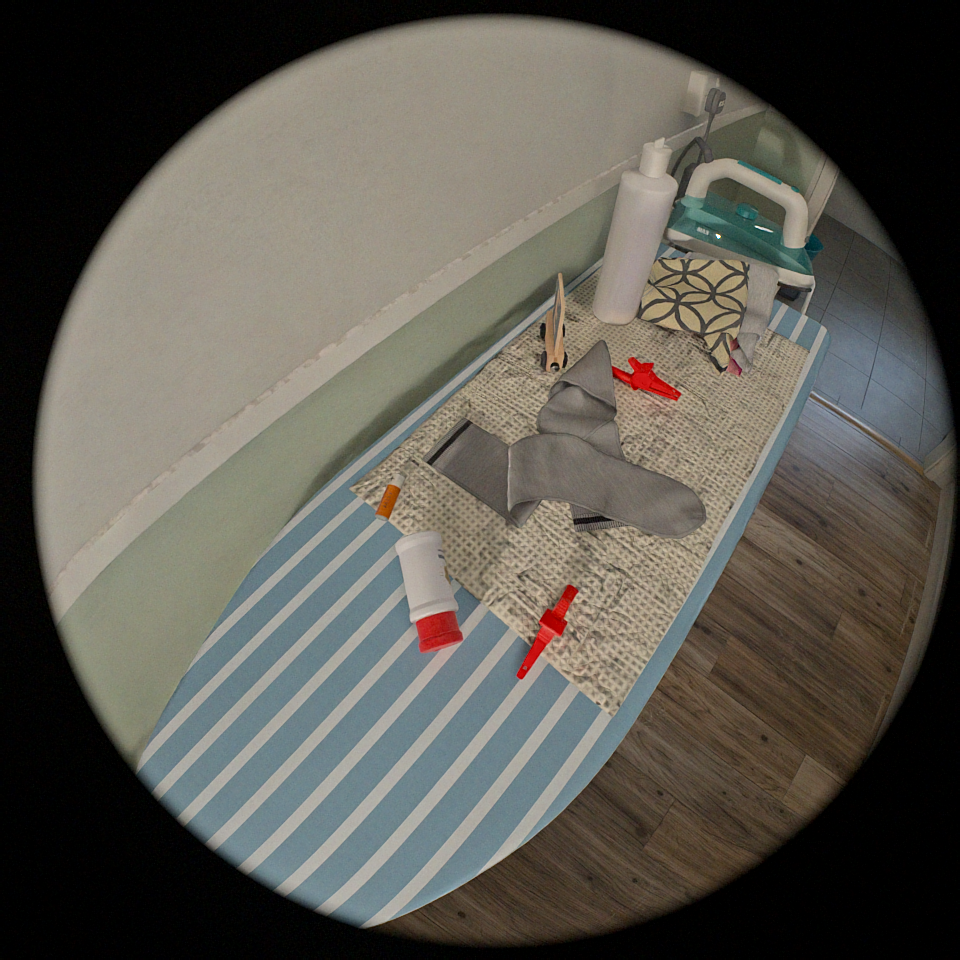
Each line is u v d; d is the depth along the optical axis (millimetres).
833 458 1460
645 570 377
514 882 867
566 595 354
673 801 951
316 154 268
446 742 310
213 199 234
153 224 212
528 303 647
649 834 914
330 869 262
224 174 229
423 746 309
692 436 452
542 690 330
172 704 316
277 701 322
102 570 307
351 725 315
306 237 305
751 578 1240
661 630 351
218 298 279
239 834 268
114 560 320
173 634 432
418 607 325
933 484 1403
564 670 336
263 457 405
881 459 1460
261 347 333
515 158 427
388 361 471
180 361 282
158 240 221
